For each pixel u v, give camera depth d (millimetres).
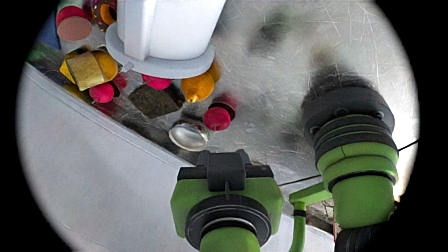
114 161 530
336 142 265
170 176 605
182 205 137
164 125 578
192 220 125
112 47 206
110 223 440
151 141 566
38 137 435
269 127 450
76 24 317
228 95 410
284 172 587
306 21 256
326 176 268
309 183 598
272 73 339
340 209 225
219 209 121
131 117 569
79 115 535
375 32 230
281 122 426
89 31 353
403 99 287
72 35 337
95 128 545
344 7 223
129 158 560
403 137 346
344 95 298
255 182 155
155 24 179
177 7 167
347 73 294
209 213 122
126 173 532
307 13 247
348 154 248
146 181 553
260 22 277
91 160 494
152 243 469
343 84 311
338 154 258
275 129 449
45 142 442
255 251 105
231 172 139
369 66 272
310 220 780
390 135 248
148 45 196
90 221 416
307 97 355
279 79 344
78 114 534
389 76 270
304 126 357
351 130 261
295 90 352
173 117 532
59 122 490
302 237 340
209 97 431
